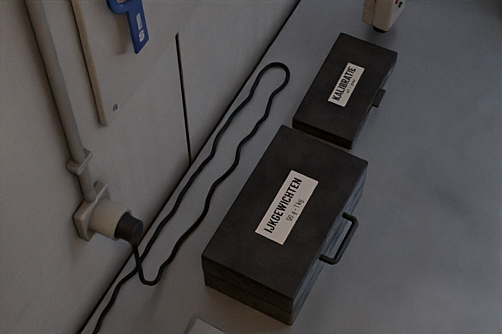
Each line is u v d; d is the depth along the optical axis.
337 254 1.377
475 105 1.619
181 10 1.244
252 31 1.592
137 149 1.335
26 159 1.048
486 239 1.479
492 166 1.552
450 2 1.746
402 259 1.461
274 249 1.359
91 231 1.257
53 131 1.080
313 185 1.417
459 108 1.616
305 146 1.455
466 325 1.402
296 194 1.408
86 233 1.246
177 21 1.247
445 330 1.398
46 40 0.949
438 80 1.648
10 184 1.038
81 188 1.199
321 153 1.448
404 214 1.504
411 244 1.475
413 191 1.527
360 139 1.582
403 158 1.561
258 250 1.358
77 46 1.051
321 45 1.692
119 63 1.136
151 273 1.450
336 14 1.731
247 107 1.618
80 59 1.070
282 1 1.678
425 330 1.398
